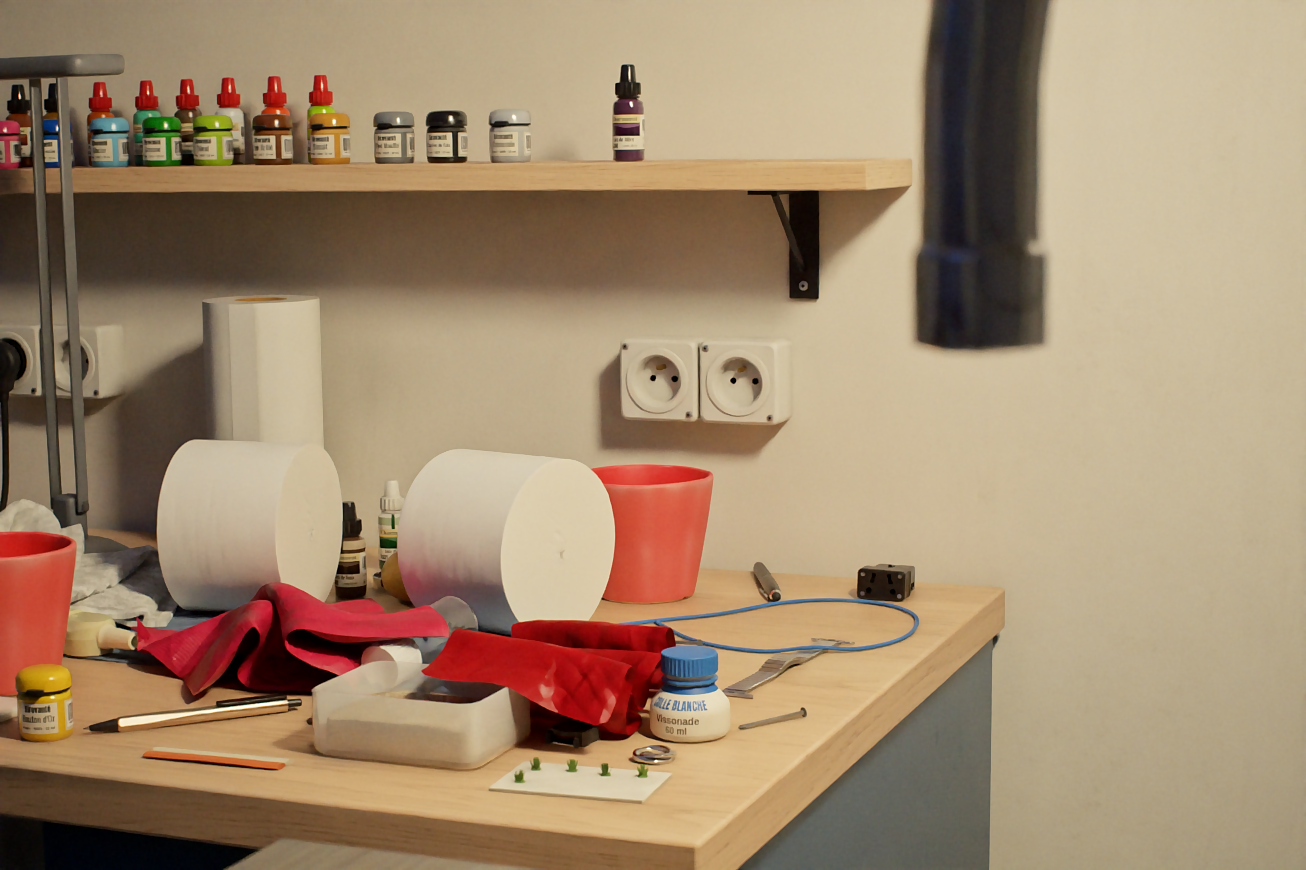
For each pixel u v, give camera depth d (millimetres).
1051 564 1804
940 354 1815
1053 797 1830
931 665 1599
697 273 1882
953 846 1728
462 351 1973
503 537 1572
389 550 1899
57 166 1969
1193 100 1713
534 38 1908
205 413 2081
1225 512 1747
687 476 1819
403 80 1959
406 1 1948
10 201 2130
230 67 2021
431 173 1817
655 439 1917
